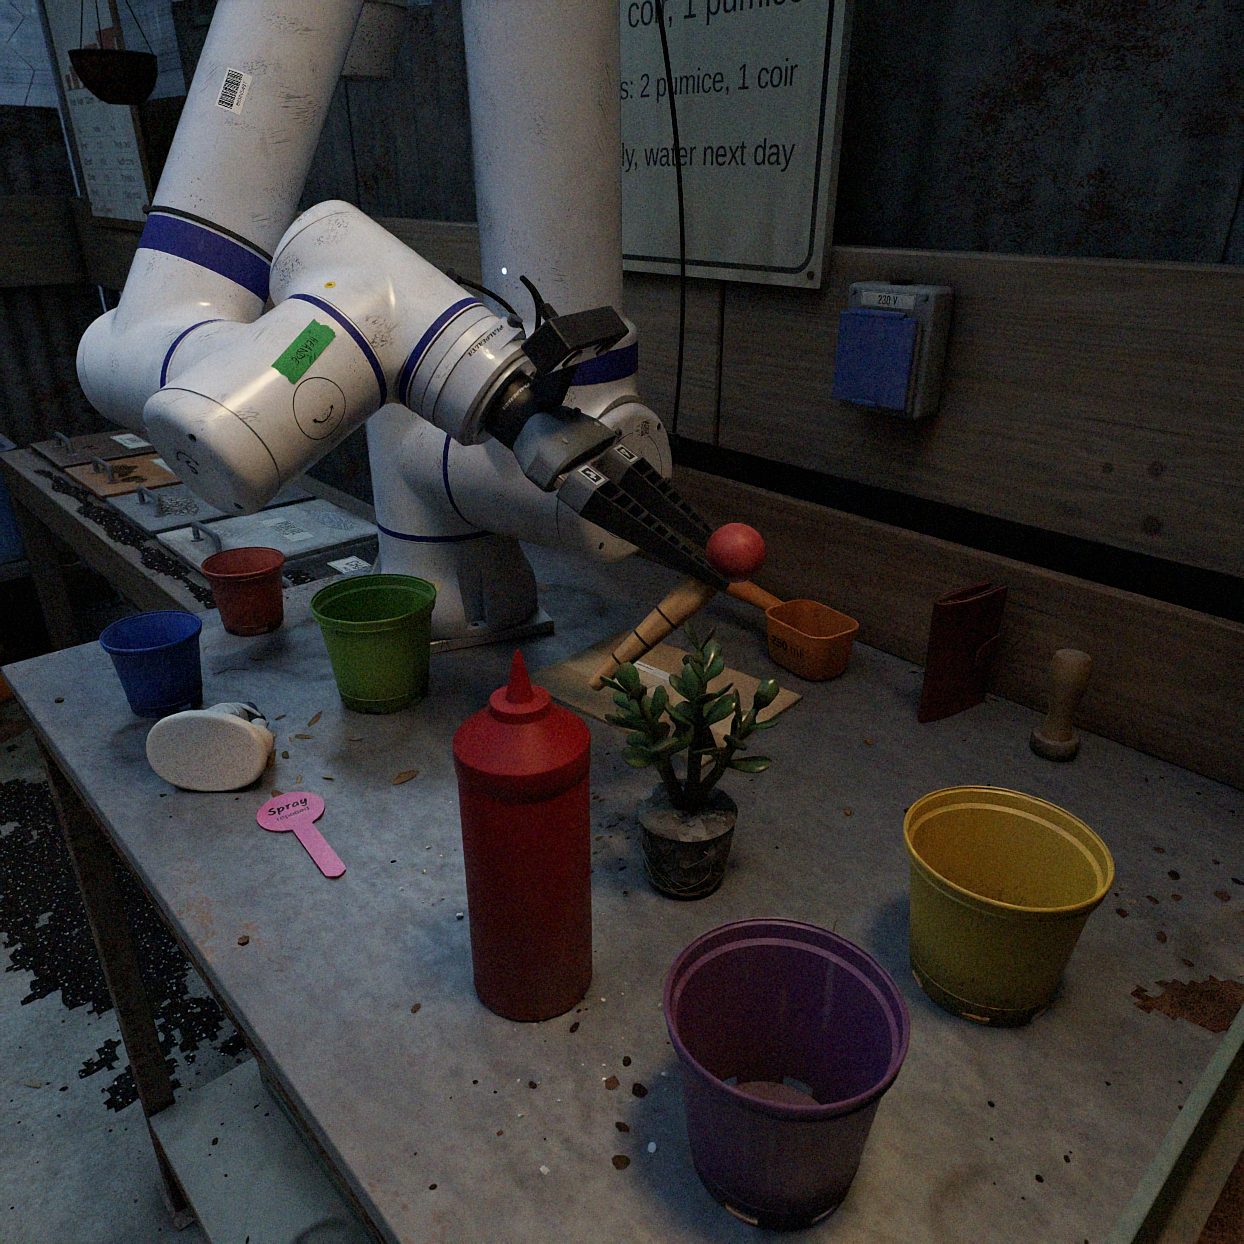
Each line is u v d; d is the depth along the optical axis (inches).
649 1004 24.27
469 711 37.45
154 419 25.17
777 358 43.12
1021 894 25.66
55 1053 64.27
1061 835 24.49
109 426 125.57
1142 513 33.43
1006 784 32.94
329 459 90.33
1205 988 24.78
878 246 39.55
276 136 29.47
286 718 37.02
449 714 37.25
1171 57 32.93
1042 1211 19.54
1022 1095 21.94
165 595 60.65
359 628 35.02
